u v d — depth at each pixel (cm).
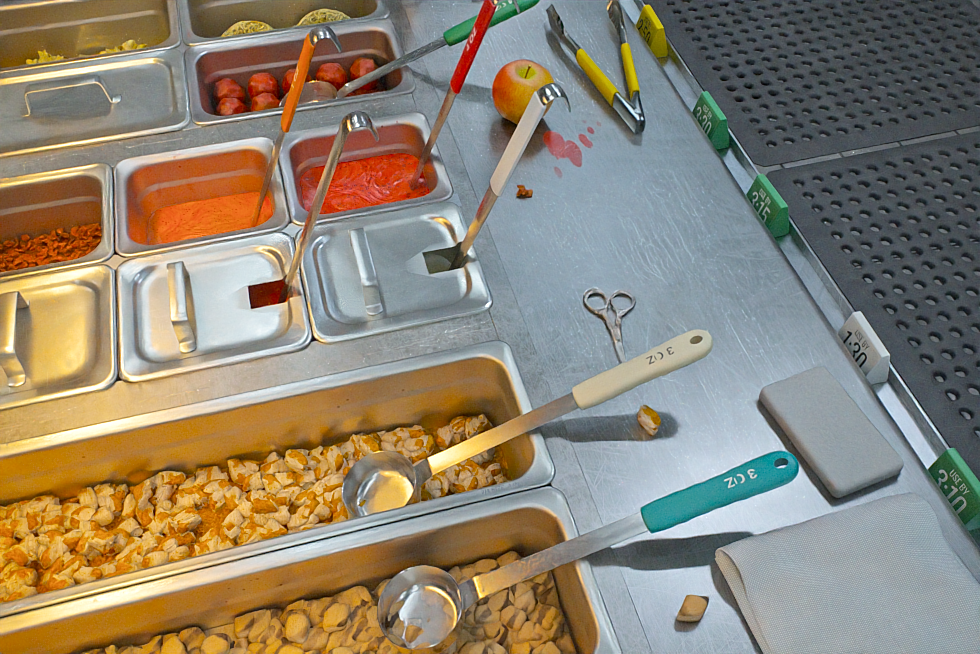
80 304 92.9
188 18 124.3
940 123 243.0
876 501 77.2
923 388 189.7
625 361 87.8
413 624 77.4
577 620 75.8
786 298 93.3
